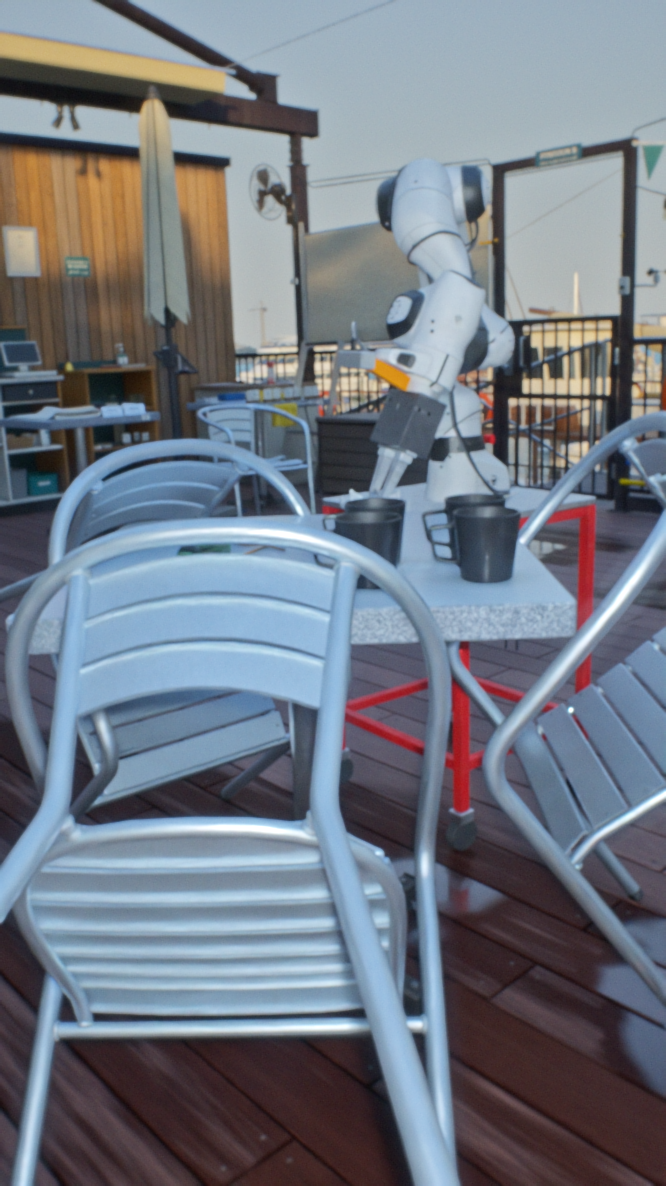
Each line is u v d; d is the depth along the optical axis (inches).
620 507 234.60
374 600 46.95
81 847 35.10
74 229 282.54
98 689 38.41
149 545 41.99
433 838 51.16
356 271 286.95
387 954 42.84
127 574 42.43
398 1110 23.87
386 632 45.77
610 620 45.24
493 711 67.64
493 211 245.11
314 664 38.90
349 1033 45.93
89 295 289.25
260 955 41.85
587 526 81.87
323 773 34.94
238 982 45.12
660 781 50.89
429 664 45.40
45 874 37.60
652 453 56.90
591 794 54.32
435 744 47.70
